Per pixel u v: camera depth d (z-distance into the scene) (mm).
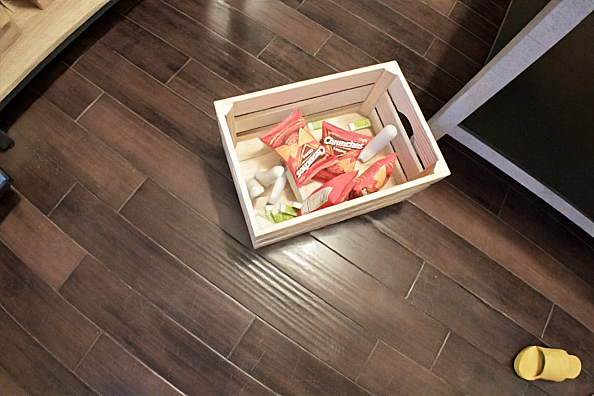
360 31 1139
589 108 868
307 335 829
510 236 972
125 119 947
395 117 865
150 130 945
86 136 919
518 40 547
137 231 858
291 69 1060
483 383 834
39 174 871
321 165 836
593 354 885
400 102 819
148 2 1082
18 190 850
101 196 874
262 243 821
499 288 919
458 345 859
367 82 843
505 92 839
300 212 809
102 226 851
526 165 778
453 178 1008
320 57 1086
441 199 982
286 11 1130
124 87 977
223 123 705
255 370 791
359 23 1150
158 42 1037
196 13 1087
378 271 897
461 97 721
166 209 884
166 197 893
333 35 1120
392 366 826
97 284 807
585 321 915
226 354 794
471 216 976
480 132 790
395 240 928
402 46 1141
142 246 848
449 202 982
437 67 1131
